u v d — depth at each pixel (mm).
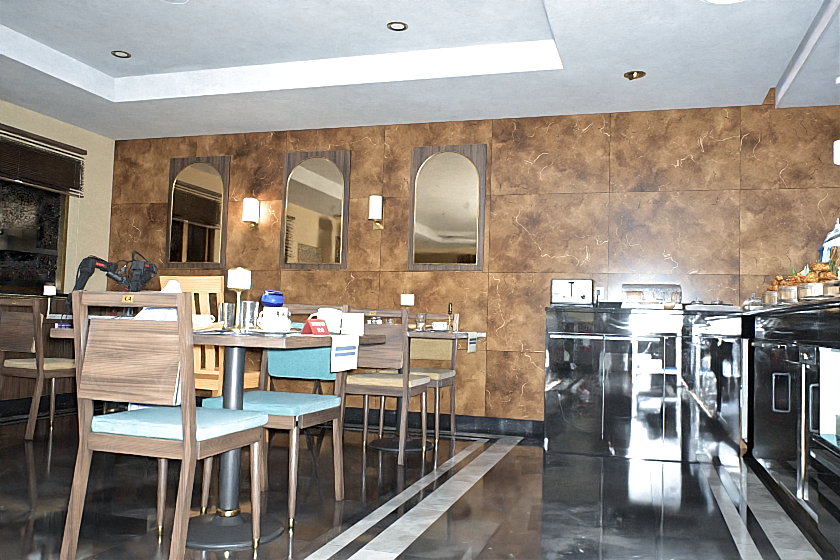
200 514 2858
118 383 2145
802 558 2537
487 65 4564
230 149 6247
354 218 5857
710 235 5041
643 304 4736
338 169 5896
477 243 5508
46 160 5816
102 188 6479
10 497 3026
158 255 6399
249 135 6199
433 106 5289
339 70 5006
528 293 5396
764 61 4191
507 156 5511
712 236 5036
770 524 2978
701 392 4600
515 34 4510
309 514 2926
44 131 5834
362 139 5880
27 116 5668
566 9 3592
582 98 4992
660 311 4672
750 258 4954
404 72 4730
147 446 2157
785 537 2794
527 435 5198
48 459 3824
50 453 3986
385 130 5825
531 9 4143
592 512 3094
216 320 6180
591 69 4422
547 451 4563
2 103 5442
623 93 4856
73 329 2389
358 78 4827
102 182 6478
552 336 4873
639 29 3803
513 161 5494
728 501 3361
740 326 4556
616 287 5209
